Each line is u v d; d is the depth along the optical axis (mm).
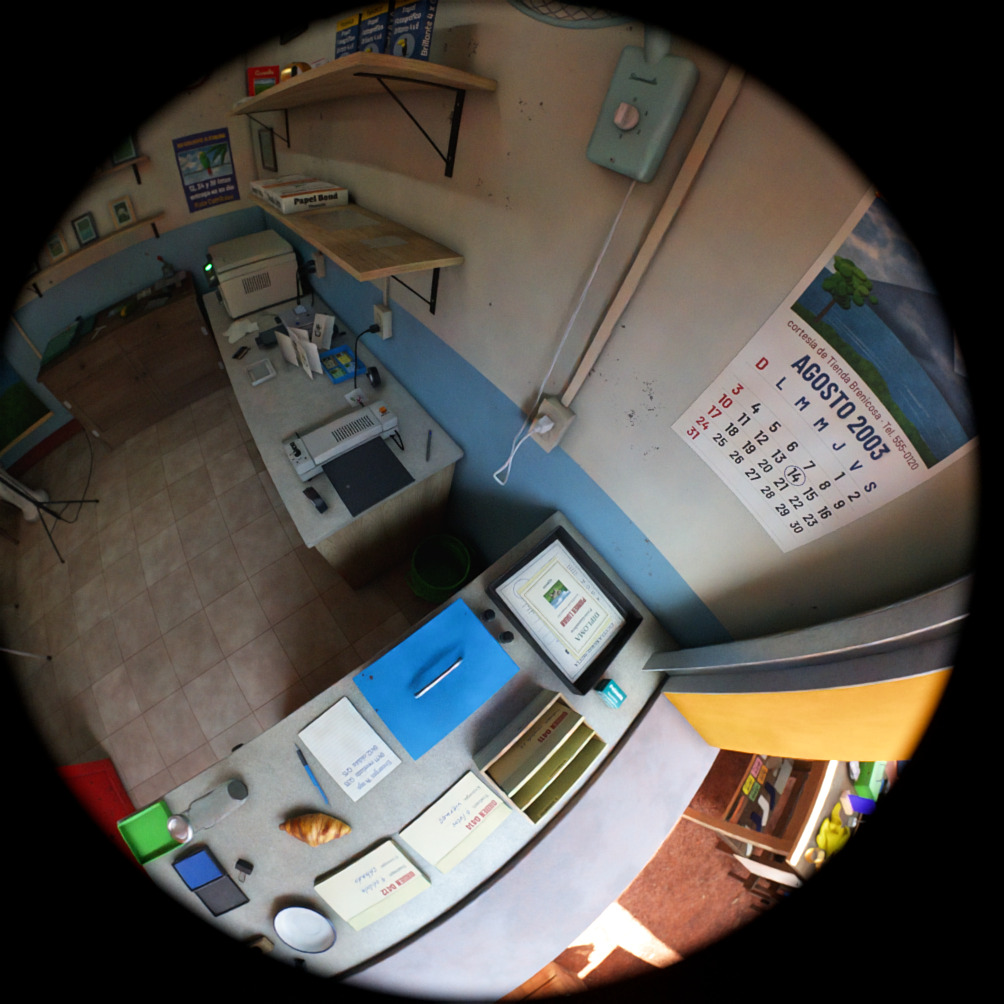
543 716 522
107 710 817
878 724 194
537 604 675
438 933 284
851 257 160
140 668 986
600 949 661
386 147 533
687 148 217
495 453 929
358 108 494
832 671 271
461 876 369
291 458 835
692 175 231
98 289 1023
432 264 566
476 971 237
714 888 831
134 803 644
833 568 322
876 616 212
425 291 764
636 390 485
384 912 296
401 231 638
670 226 298
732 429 383
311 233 573
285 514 1577
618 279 400
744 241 244
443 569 1614
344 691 518
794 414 300
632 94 188
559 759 461
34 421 1051
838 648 239
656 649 674
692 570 565
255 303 1244
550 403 613
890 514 229
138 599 1137
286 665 1218
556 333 547
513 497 978
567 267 449
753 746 422
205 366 1684
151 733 859
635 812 455
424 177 526
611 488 645
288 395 1052
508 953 267
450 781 469
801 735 317
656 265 345
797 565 374
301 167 857
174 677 1030
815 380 260
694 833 1039
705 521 494
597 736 484
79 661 861
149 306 1181
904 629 164
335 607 1406
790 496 348
